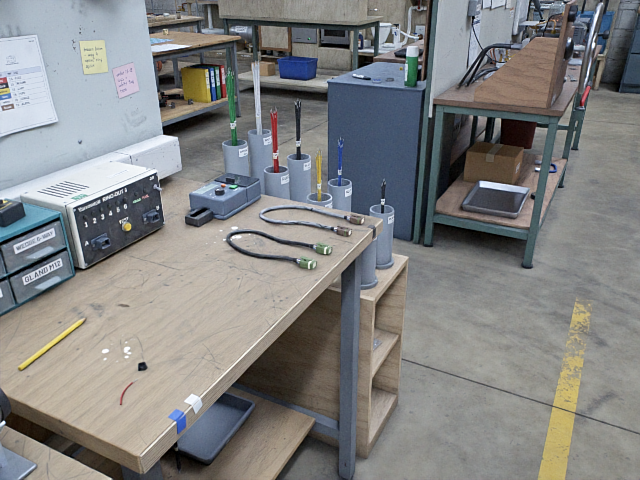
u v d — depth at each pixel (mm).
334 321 1701
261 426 1716
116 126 1505
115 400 843
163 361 923
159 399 844
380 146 3174
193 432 1692
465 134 4638
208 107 5489
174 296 1101
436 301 2740
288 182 1686
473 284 2884
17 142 1267
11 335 991
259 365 1940
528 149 4924
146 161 1535
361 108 3136
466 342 2447
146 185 1294
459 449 1917
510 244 3288
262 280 1155
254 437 1677
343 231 1334
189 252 1267
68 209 1126
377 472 1831
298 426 1715
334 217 1438
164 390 861
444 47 2885
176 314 1045
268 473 1561
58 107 1340
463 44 3199
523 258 3134
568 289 2840
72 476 722
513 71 2681
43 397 851
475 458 1883
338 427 1735
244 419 1698
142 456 753
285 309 1059
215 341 971
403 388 2185
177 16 7263
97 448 793
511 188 3428
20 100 1250
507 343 2442
